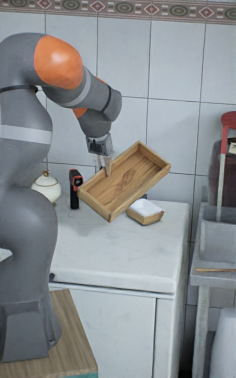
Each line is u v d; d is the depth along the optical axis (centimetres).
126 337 260.6
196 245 274.8
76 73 201.5
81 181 285.3
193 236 317.9
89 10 287.7
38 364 206.2
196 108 296.3
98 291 255.3
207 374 302.0
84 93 219.5
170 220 288.1
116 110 234.9
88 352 211.7
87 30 290.8
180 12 282.9
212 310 330.4
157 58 291.0
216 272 257.7
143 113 300.3
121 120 302.8
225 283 254.7
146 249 266.8
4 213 196.6
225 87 291.3
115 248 266.9
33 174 317.9
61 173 315.8
